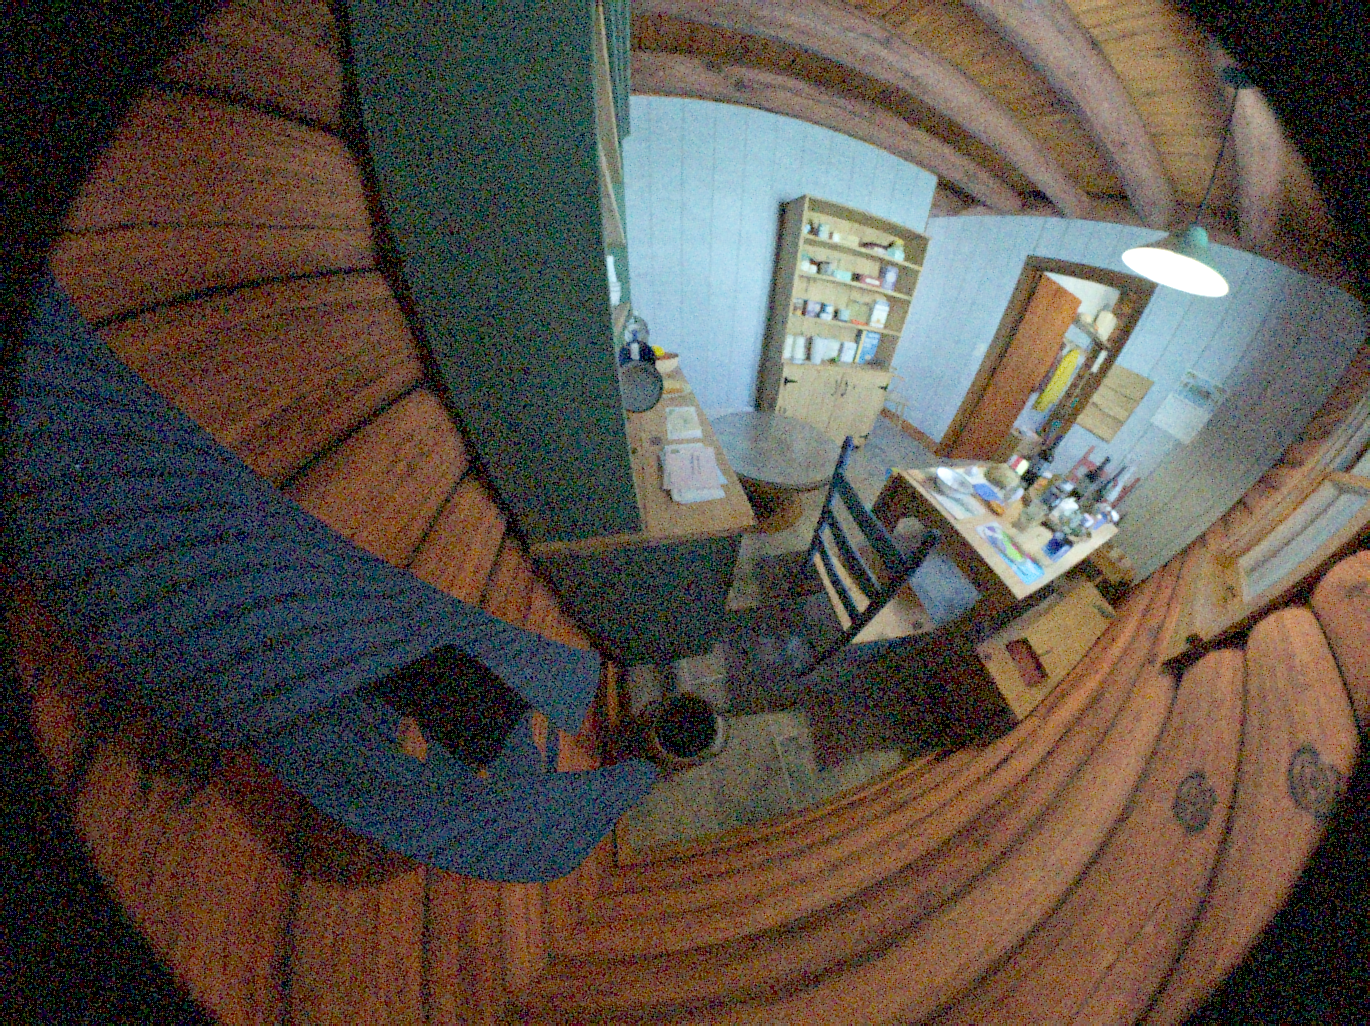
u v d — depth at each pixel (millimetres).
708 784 809
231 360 62
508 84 97
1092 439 1160
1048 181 648
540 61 90
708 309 1773
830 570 802
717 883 395
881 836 419
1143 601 633
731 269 1596
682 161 1086
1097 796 154
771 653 1186
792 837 551
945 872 216
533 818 115
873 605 604
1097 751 230
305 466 141
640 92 777
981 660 701
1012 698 589
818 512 1886
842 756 858
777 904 288
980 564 670
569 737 530
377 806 59
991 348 1785
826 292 1763
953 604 1330
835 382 1977
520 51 79
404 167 115
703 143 1022
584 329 280
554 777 207
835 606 882
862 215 1220
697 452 737
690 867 493
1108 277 751
